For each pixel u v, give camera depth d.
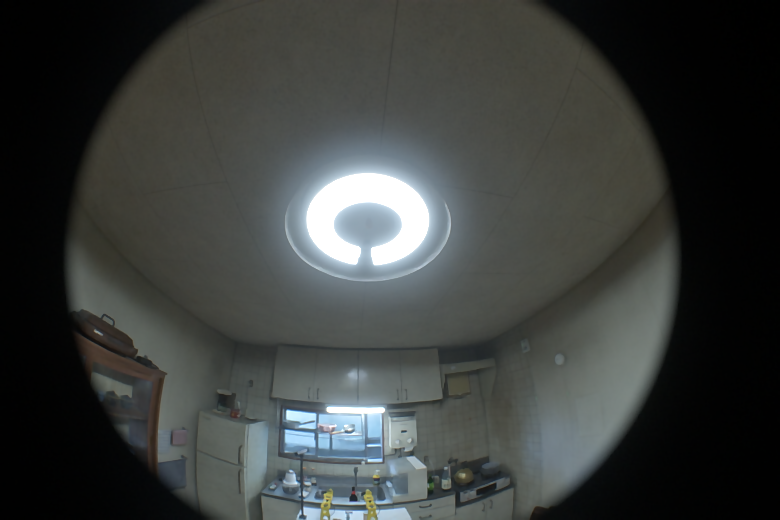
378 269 0.752
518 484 1.018
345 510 0.997
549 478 0.739
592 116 0.298
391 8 0.212
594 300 0.967
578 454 0.628
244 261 0.847
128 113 0.243
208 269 0.902
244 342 2.310
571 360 1.075
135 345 0.816
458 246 0.782
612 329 0.769
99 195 0.408
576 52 0.181
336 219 0.585
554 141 0.398
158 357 1.027
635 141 0.282
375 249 0.659
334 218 0.582
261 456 1.397
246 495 0.880
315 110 0.388
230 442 1.171
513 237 0.735
